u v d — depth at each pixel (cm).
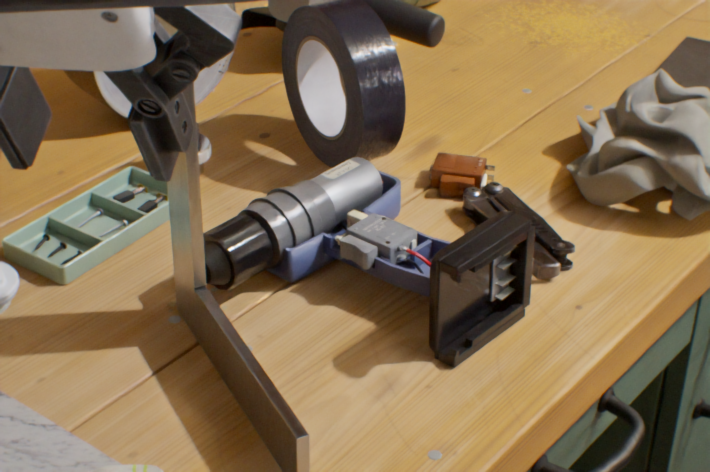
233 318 88.2
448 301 82.9
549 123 112.2
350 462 76.4
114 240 93.7
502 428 79.0
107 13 43.1
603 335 87.0
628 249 95.7
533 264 91.7
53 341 85.8
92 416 79.9
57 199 100.7
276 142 108.8
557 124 112.0
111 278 91.9
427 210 100.0
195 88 112.0
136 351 84.9
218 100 115.1
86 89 108.4
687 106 96.2
